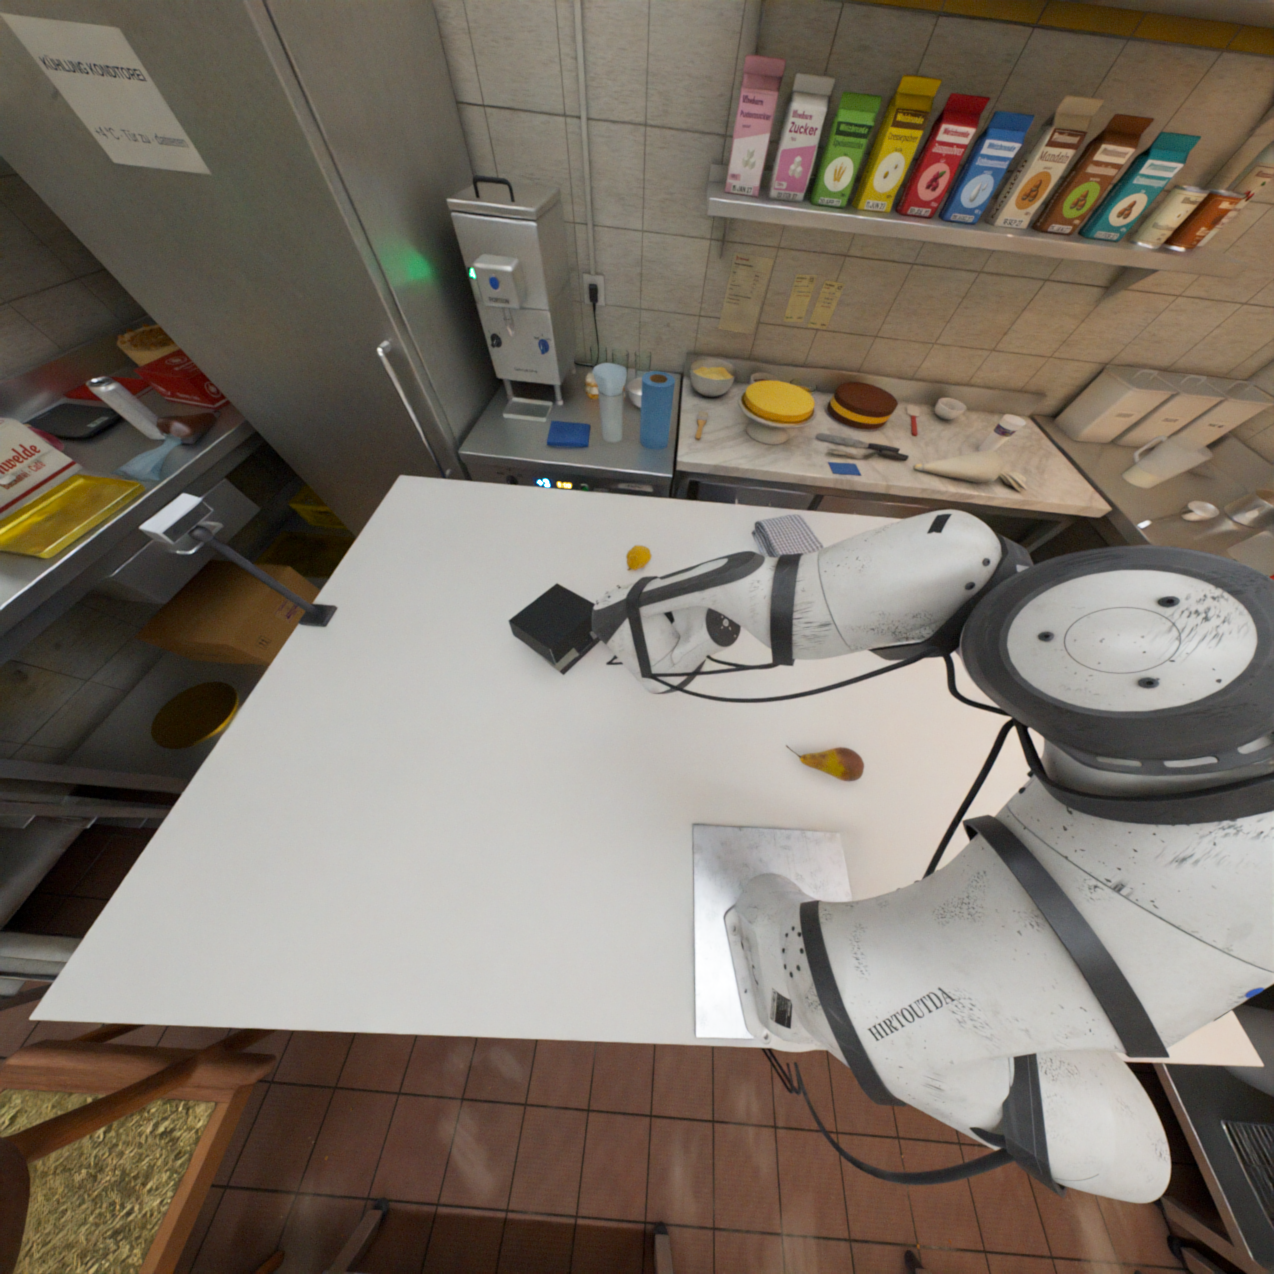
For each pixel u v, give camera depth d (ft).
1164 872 0.557
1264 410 4.349
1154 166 2.841
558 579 2.985
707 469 3.987
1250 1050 1.736
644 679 1.559
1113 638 0.485
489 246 3.162
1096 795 0.599
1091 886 0.614
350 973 1.668
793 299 4.222
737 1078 3.532
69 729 4.075
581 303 4.431
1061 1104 0.709
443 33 2.965
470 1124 3.272
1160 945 0.558
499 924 1.796
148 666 4.670
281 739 2.184
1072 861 0.639
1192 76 2.848
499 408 4.223
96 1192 2.039
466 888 1.863
